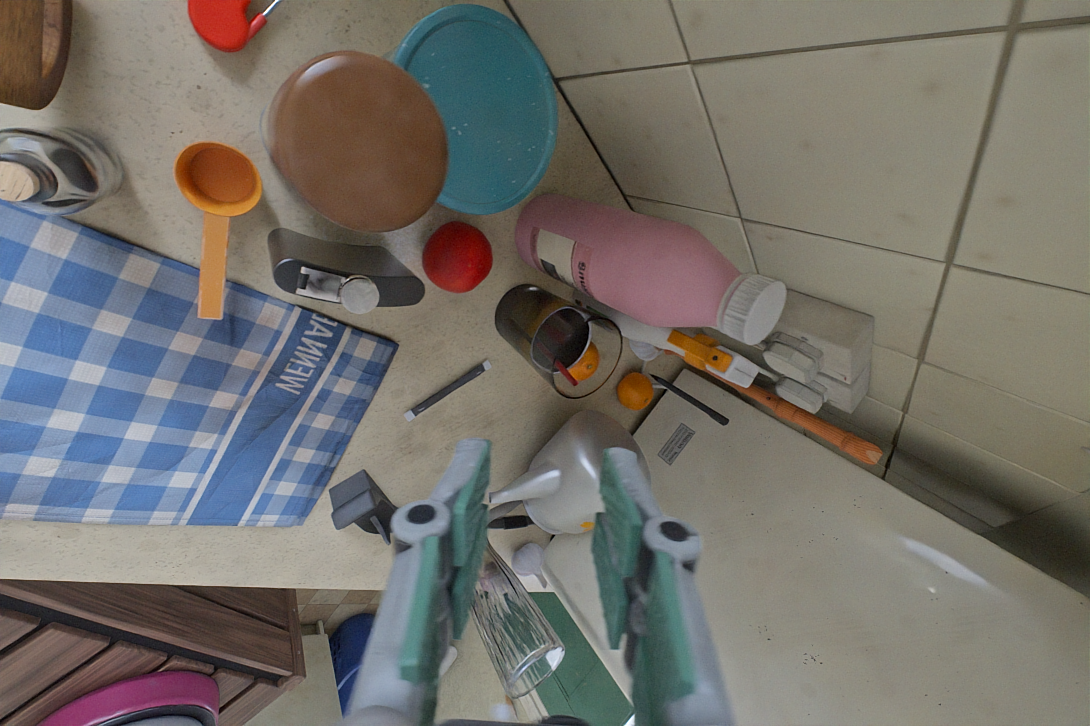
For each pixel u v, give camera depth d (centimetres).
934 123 18.8
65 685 39.1
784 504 52.2
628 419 69.9
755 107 24.9
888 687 39.6
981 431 38.6
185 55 22.9
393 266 28.8
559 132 39.0
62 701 39.6
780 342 40.6
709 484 58.8
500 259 41.5
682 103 28.7
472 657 199.3
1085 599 34.9
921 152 20.3
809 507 50.5
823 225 29.7
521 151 24.9
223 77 24.3
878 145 21.6
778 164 27.6
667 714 7.3
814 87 21.2
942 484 57.2
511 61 22.2
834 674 42.3
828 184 26.2
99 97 21.7
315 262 24.0
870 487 47.8
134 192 24.2
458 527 11.4
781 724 42.9
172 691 43.5
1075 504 39.2
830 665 42.8
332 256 27.2
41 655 36.7
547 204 37.8
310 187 12.0
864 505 47.4
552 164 40.1
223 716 53.1
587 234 32.2
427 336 40.6
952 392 36.4
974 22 14.8
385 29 27.8
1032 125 16.2
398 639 7.4
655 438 67.0
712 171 33.1
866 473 48.6
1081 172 16.4
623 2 24.6
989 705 35.4
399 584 9.0
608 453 15.2
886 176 22.8
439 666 10.7
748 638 48.1
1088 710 32.2
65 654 37.9
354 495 40.2
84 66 20.9
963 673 37.2
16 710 38.2
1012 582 37.9
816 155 24.9
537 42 33.3
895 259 27.7
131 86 22.2
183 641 45.1
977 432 39.2
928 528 43.2
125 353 26.9
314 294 23.7
